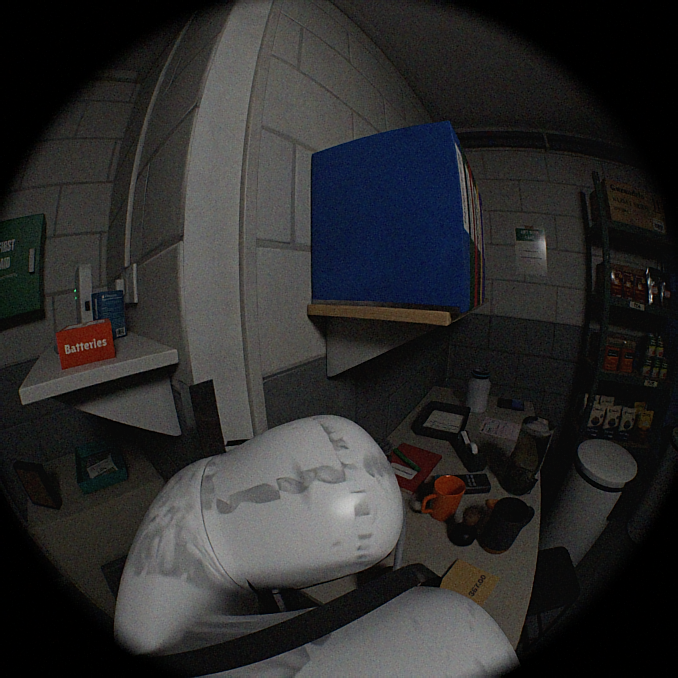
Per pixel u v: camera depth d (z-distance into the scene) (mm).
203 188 306
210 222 330
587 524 541
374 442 108
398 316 415
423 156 340
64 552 318
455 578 358
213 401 374
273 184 407
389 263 419
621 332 969
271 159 390
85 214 640
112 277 679
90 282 475
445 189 336
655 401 1332
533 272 1298
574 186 967
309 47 369
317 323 559
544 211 1154
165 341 375
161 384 373
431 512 549
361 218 430
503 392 1547
